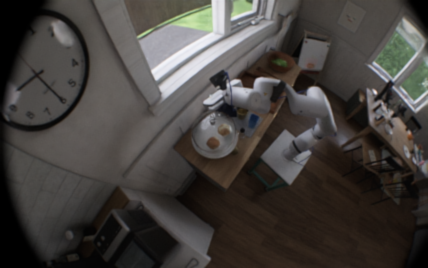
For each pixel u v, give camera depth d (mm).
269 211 1488
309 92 536
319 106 476
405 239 925
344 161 1759
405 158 983
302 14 1677
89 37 209
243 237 1353
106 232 364
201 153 792
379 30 982
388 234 1104
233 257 1243
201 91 860
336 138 1937
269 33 1241
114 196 567
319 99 486
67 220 318
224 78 531
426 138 1092
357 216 1363
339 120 2104
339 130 2008
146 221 554
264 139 1902
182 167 1279
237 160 892
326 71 2217
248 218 1454
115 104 410
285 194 1575
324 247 1228
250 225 1417
